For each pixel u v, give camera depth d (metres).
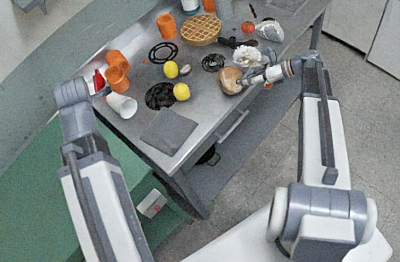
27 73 0.923
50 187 0.927
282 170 1.742
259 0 1.232
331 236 0.361
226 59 1.084
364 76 1.960
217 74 0.962
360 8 1.674
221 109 0.980
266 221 0.570
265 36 1.078
